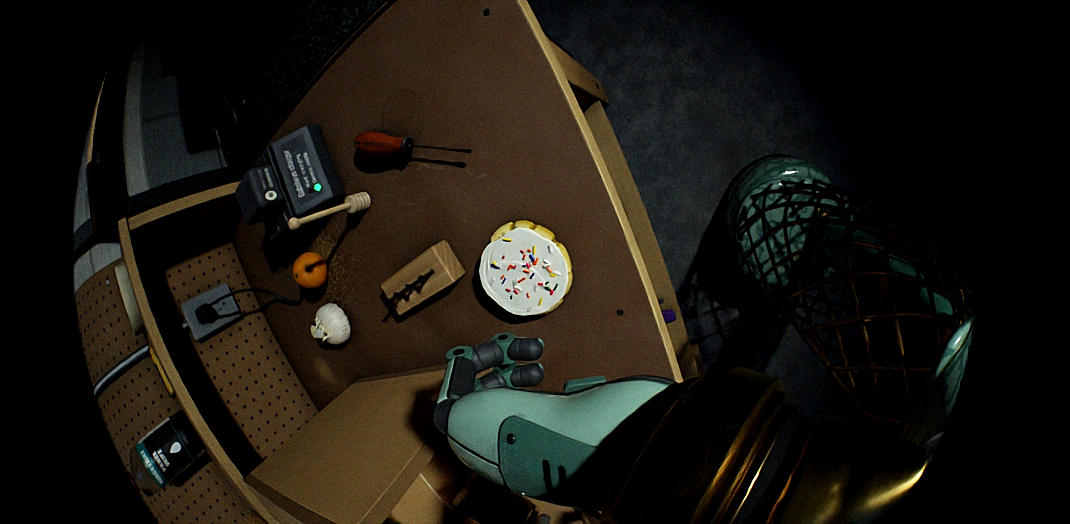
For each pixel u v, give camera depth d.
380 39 0.323
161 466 0.223
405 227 0.384
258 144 0.537
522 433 0.098
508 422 0.102
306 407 0.606
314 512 0.209
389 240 0.398
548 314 0.354
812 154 0.856
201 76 0.541
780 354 1.076
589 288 0.330
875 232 0.395
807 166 0.751
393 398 0.387
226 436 0.429
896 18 0.497
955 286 0.183
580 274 0.329
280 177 0.359
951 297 0.179
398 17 0.308
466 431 0.112
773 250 0.839
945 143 0.539
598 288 0.327
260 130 0.524
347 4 0.386
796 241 0.806
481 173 0.332
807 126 0.837
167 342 0.385
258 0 0.330
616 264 0.313
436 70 0.314
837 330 0.394
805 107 0.821
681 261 1.122
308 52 0.433
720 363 1.174
